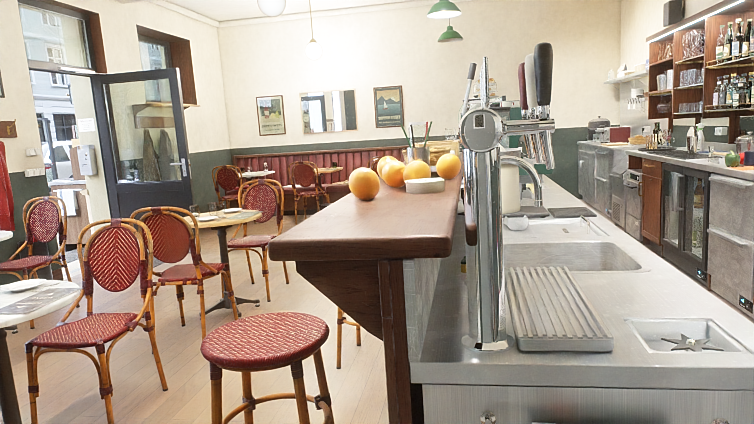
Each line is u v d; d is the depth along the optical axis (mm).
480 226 898
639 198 5165
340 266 928
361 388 2678
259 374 2911
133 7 6561
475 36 8073
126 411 2603
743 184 3139
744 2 3886
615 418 861
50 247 5140
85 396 2788
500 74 8105
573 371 859
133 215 3129
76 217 6623
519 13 7913
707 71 4436
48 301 1951
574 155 8121
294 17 8408
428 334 1019
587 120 8005
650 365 838
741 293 3256
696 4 5149
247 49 8706
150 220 3135
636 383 845
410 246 870
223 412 2533
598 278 1296
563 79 7965
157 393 2768
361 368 2902
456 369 892
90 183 6318
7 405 2048
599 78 7878
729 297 3467
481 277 912
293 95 8706
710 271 3674
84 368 3142
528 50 7979
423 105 8378
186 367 3063
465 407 902
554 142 8138
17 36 4852
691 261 3991
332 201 8315
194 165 7867
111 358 3263
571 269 1695
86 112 6170
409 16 8187
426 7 8122
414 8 8155
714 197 3572
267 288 4153
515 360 885
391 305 894
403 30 8237
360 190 1313
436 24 8140
